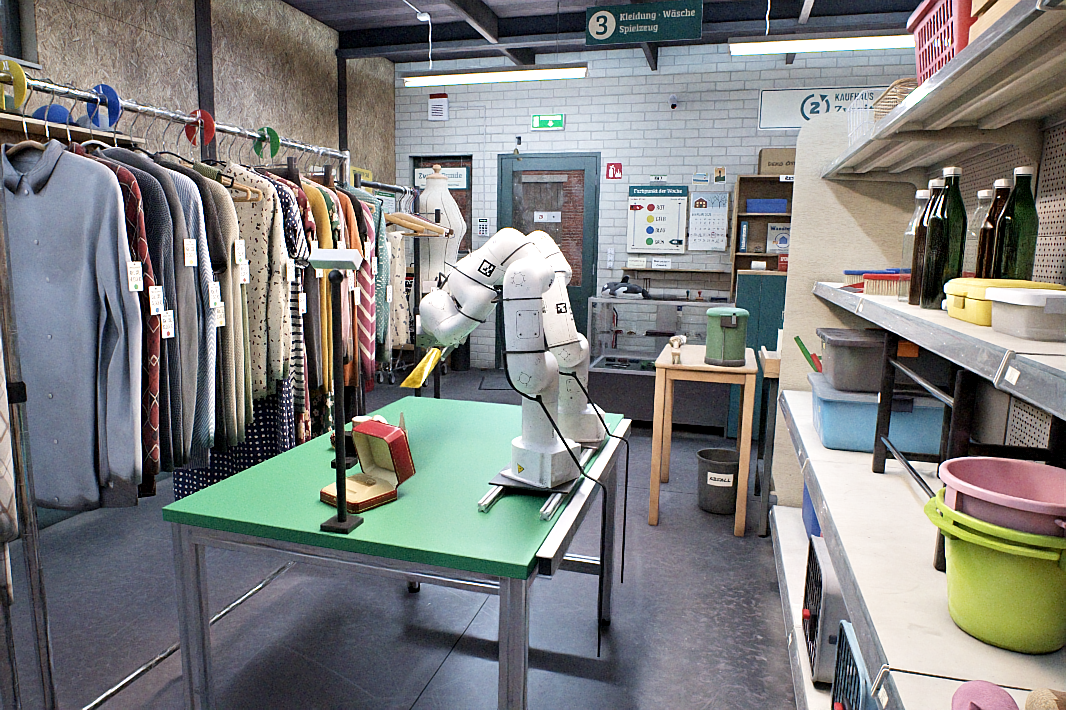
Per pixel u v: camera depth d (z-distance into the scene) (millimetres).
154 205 1396
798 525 2697
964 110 1444
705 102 6150
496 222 6869
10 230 1417
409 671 2029
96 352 1398
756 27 4935
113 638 2155
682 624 2313
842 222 2686
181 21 4230
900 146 1956
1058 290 1093
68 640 2135
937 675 921
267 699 1886
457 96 6787
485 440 1900
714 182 6224
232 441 1678
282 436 1941
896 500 1581
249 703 1868
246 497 1439
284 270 1825
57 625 2217
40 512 2945
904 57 5655
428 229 2888
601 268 6633
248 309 1865
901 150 2031
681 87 6187
